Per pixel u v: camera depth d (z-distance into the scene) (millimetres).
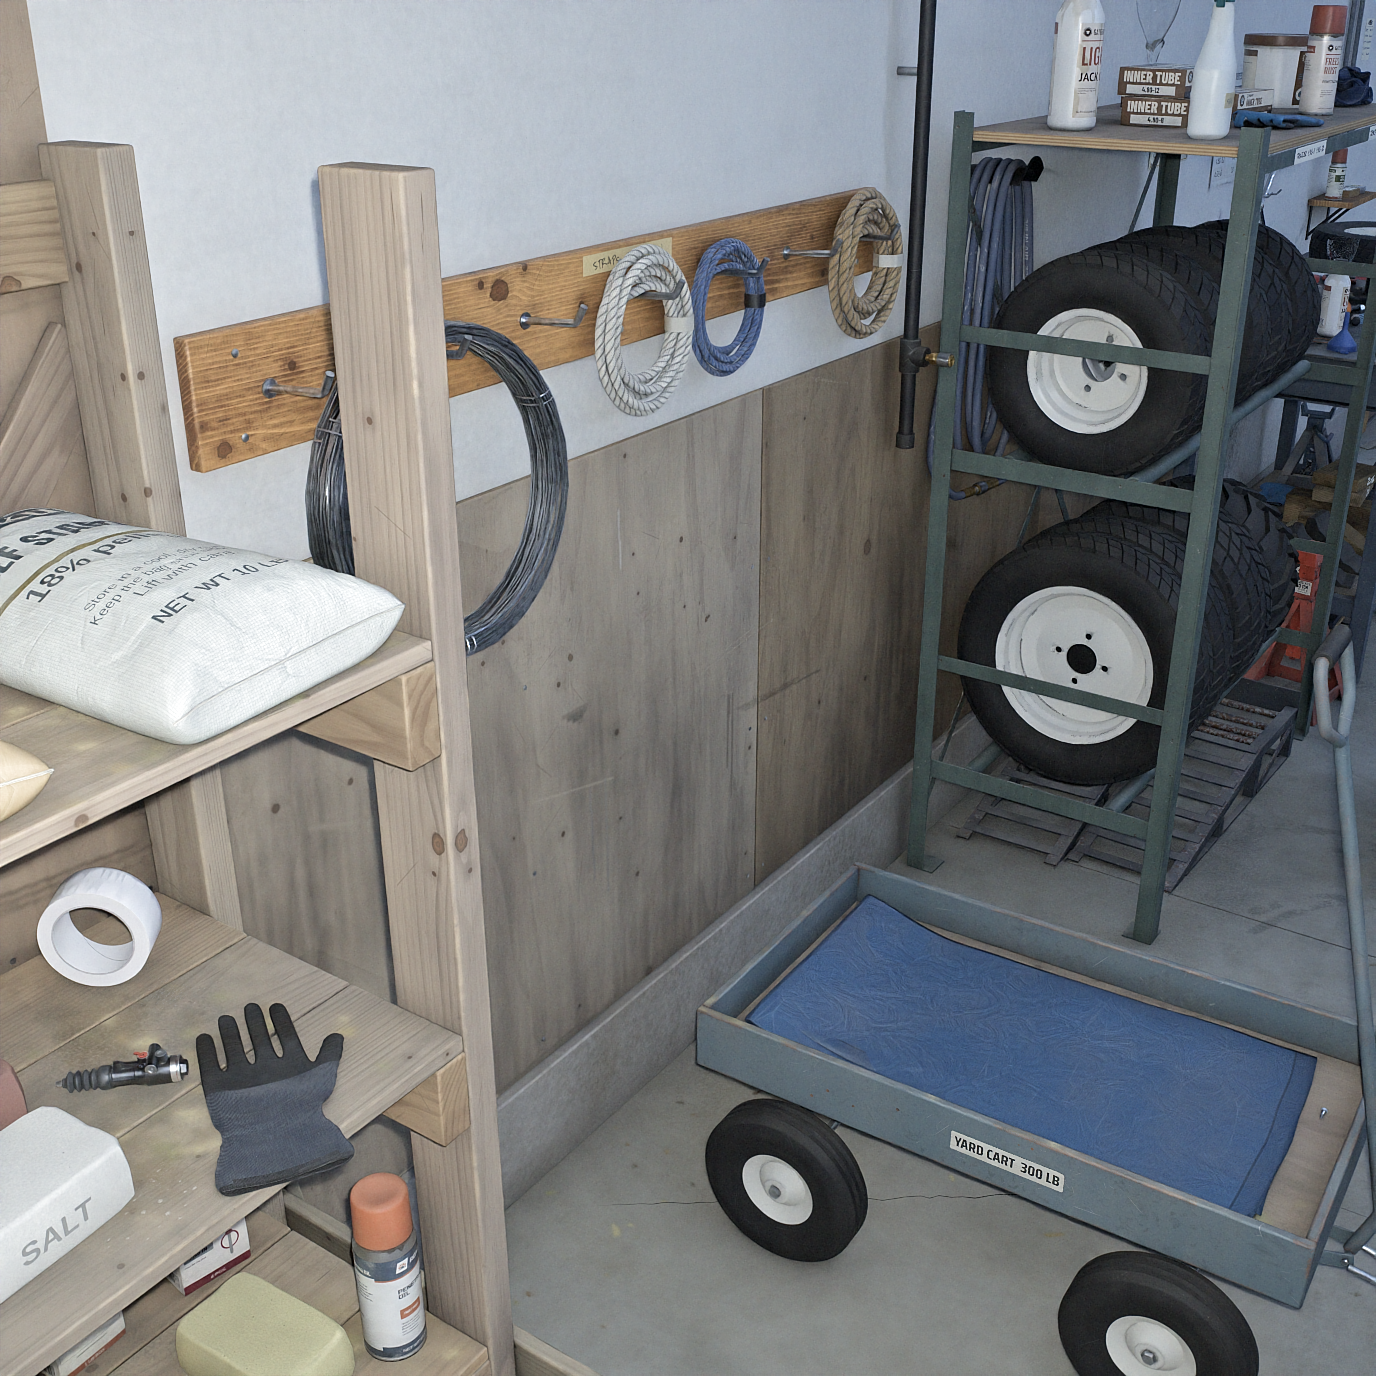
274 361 1658
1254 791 3616
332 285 1215
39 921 1493
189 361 1568
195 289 1579
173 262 1549
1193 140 2565
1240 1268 1916
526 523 2015
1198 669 2971
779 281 2447
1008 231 3040
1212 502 2700
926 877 3316
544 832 2298
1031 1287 2278
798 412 2615
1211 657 3025
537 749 2235
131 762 1091
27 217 1359
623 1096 2644
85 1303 1160
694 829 2661
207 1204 1255
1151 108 2775
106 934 1610
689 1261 2329
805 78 2411
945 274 2839
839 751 3055
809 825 3023
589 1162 2525
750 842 2840
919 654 3262
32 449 1438
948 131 2842
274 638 1165
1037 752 3207
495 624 1948
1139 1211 1971
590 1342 2190
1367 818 3536
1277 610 3564
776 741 2829
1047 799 3106
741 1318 2229
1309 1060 2269
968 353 3113
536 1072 2421
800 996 2356
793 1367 2149
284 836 1857
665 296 2087
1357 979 1957
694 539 2445
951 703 3471
